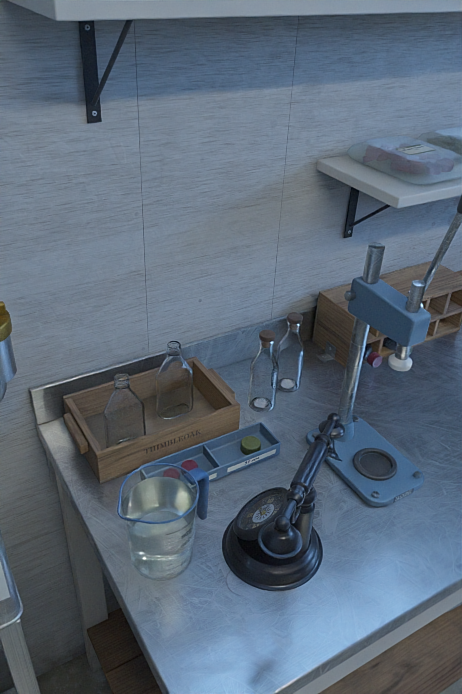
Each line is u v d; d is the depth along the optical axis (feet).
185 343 4.451
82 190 3.476
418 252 5.342
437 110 4.590
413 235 5.189
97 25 3.076
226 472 3.765
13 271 3.510
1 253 3.420
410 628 3.512
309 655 2.865
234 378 4.614
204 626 2.963
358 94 4.135
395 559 3.328
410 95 4.378
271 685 2.744
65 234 3.559
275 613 3.035
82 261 3.705
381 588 3.176
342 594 3.138
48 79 3.087
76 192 3.464
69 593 5.254
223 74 3.559
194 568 3.229
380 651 3.445
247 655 2.853
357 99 4.152
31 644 5.342
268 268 4.522
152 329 4.251
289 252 4.549
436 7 3.086
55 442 3.968
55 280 3.676
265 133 3.912
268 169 4.067
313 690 3.208
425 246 5.349
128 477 3.084
